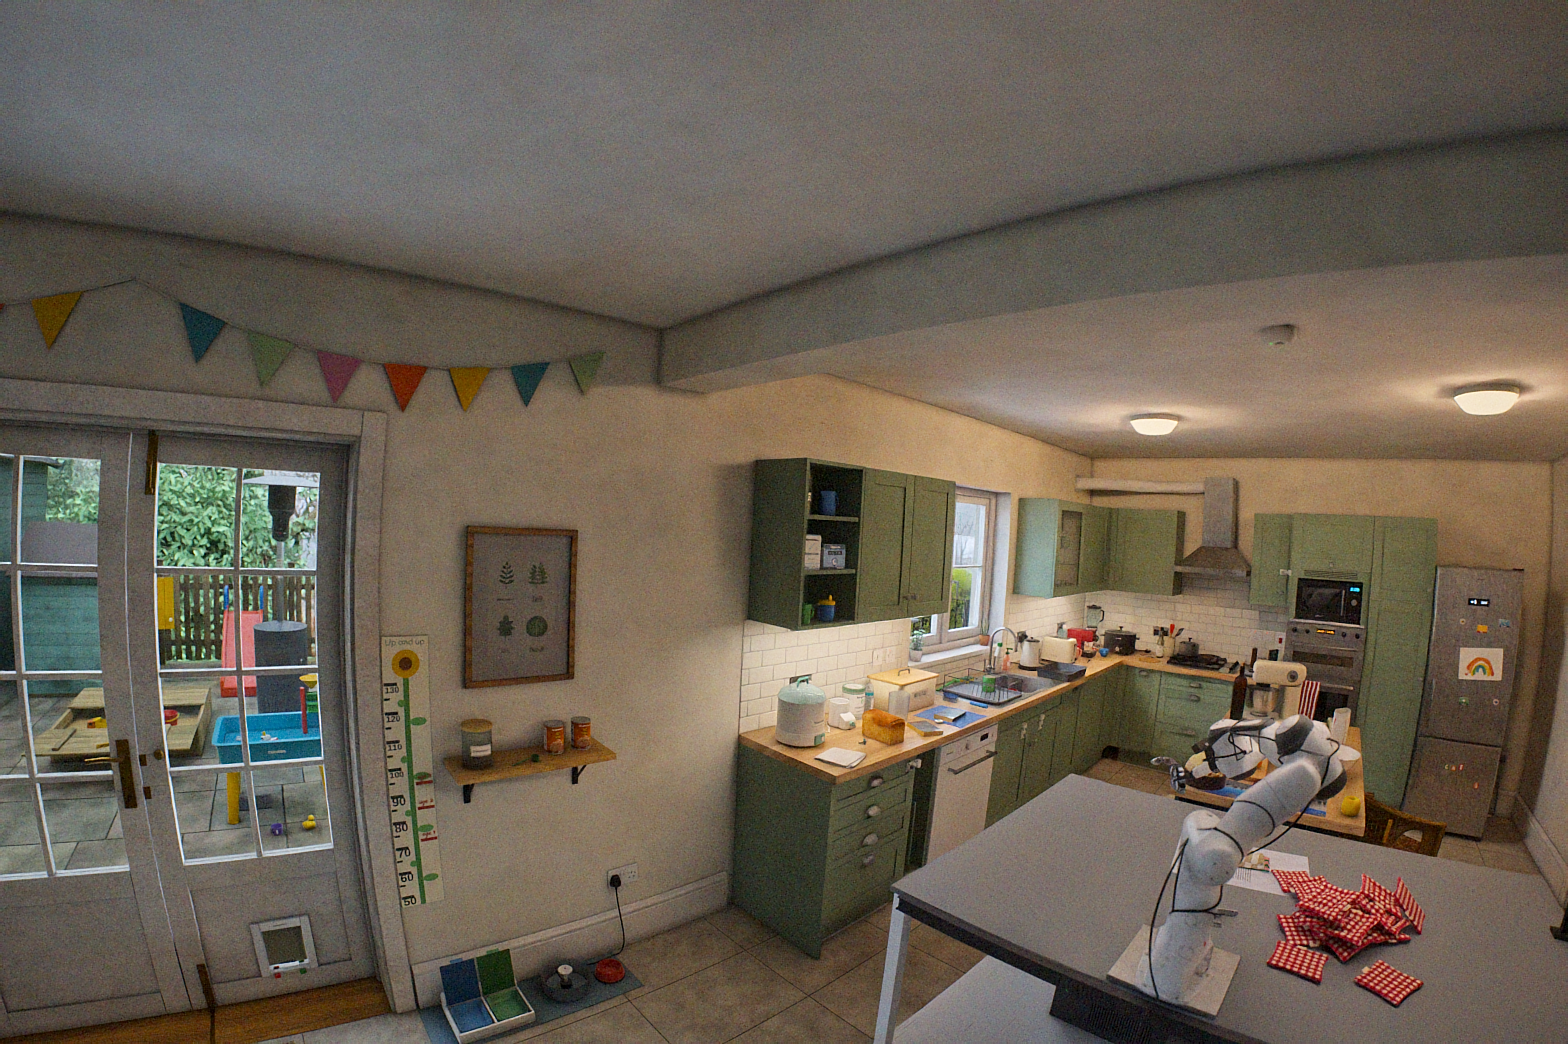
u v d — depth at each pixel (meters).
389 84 0.897
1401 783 3.198
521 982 2.126
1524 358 1.466
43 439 1.255
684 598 2.688
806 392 3.124
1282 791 1.108
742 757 2.889
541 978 2.087
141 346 1.313
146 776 1.469
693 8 0.781
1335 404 2.591
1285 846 1.731
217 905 1.594
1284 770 1.136
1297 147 0.877
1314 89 0.721
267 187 1.186
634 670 2.532
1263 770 2.288
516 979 2.130
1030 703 3.647
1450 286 0.818
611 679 2.461
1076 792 2.363
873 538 3.006
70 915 1.237
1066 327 1.473
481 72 0.902
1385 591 3.420
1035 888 1.661
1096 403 3.339
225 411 1.489
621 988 2.187
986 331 1.583
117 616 1.432
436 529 1.983
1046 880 1.702
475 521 2.076
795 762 2.632
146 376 1.332
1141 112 0.906
